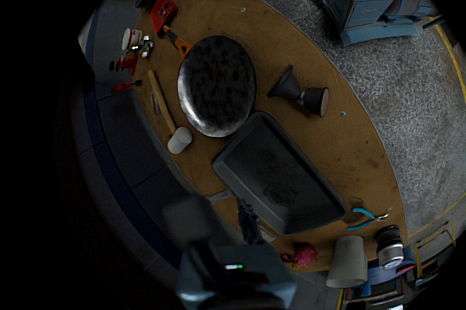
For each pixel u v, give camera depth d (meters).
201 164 0.425
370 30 0.565
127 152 0.358
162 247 0.291
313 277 0.613
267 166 0.327
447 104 0.505
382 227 0.277
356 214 0.293
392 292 0.605
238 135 0.281
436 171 0.728
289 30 0.205
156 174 0.420
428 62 0.499
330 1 0.479
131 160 0.361
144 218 0.304
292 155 0.294
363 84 0.853
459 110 0.416
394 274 0.355
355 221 0.302
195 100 0.335
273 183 0.340
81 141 0.194
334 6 0.476
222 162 0.372
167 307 0.085
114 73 0.384
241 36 0.237
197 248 0.056
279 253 0.494
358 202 0.280
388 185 0.237
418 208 0.921
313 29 0.824
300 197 0.328
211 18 0.236
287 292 0.059
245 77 0.267
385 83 0.774
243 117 0.293
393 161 0.942
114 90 0.312
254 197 0.377
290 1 0.767
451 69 0.349
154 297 0.089
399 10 0.239
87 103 0.237
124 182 0.306
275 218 0.379
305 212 0.342
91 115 0.252
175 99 0.367
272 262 0.087
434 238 0.807
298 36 0.205
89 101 0.247
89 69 0.209
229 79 0.281
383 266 0.185
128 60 0.365
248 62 0.243
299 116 0.263
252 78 0.255
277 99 0.265
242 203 0.207
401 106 0.773
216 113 0.325
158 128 0.463
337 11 0.485
